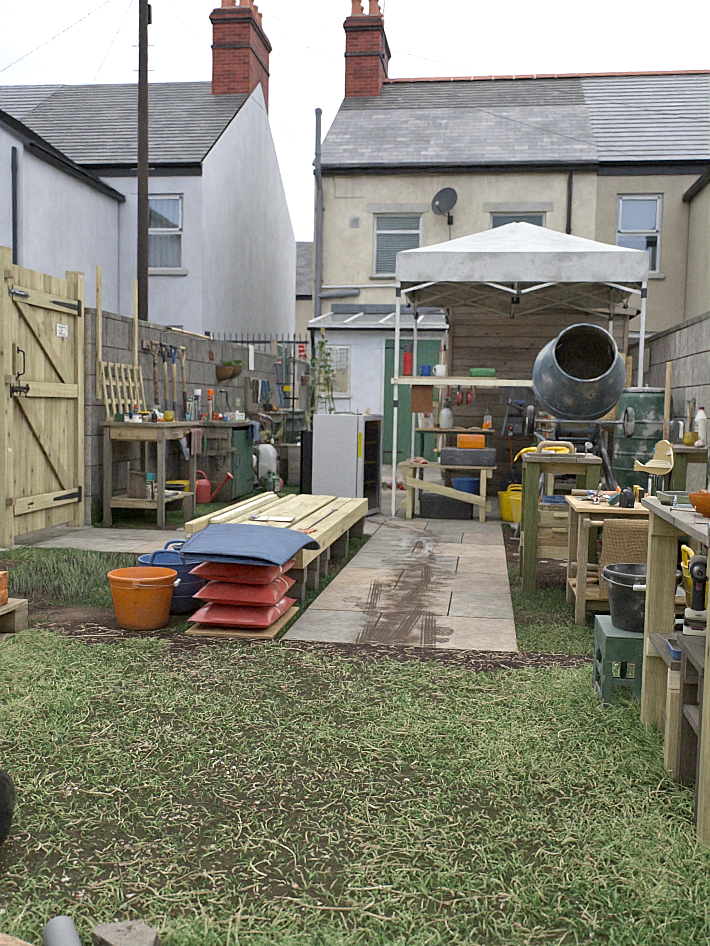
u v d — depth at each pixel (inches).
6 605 142.44
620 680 113.83
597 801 86.63
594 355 251.81
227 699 116.13
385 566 214.96
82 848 76.95
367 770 94.41
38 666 127.35
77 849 76.81
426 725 107.04
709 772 78.12
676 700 92.88
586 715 110.76
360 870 74.17
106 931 59.93
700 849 76.04
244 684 121.79
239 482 355.57
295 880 72.21
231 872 73.41
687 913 67.03
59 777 91.15
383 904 68.52
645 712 107.78
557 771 93.82
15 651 134.56
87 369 269.61
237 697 116.97
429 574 205.29
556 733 106.40
